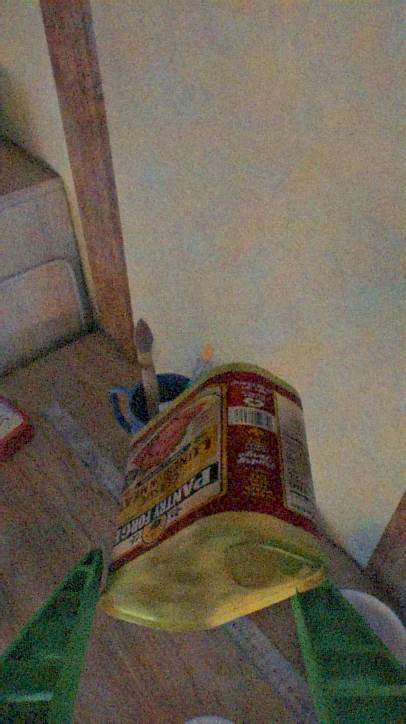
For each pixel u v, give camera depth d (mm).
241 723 479
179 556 183
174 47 417
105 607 216
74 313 862
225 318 557
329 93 328
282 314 476
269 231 434
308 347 469
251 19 347
